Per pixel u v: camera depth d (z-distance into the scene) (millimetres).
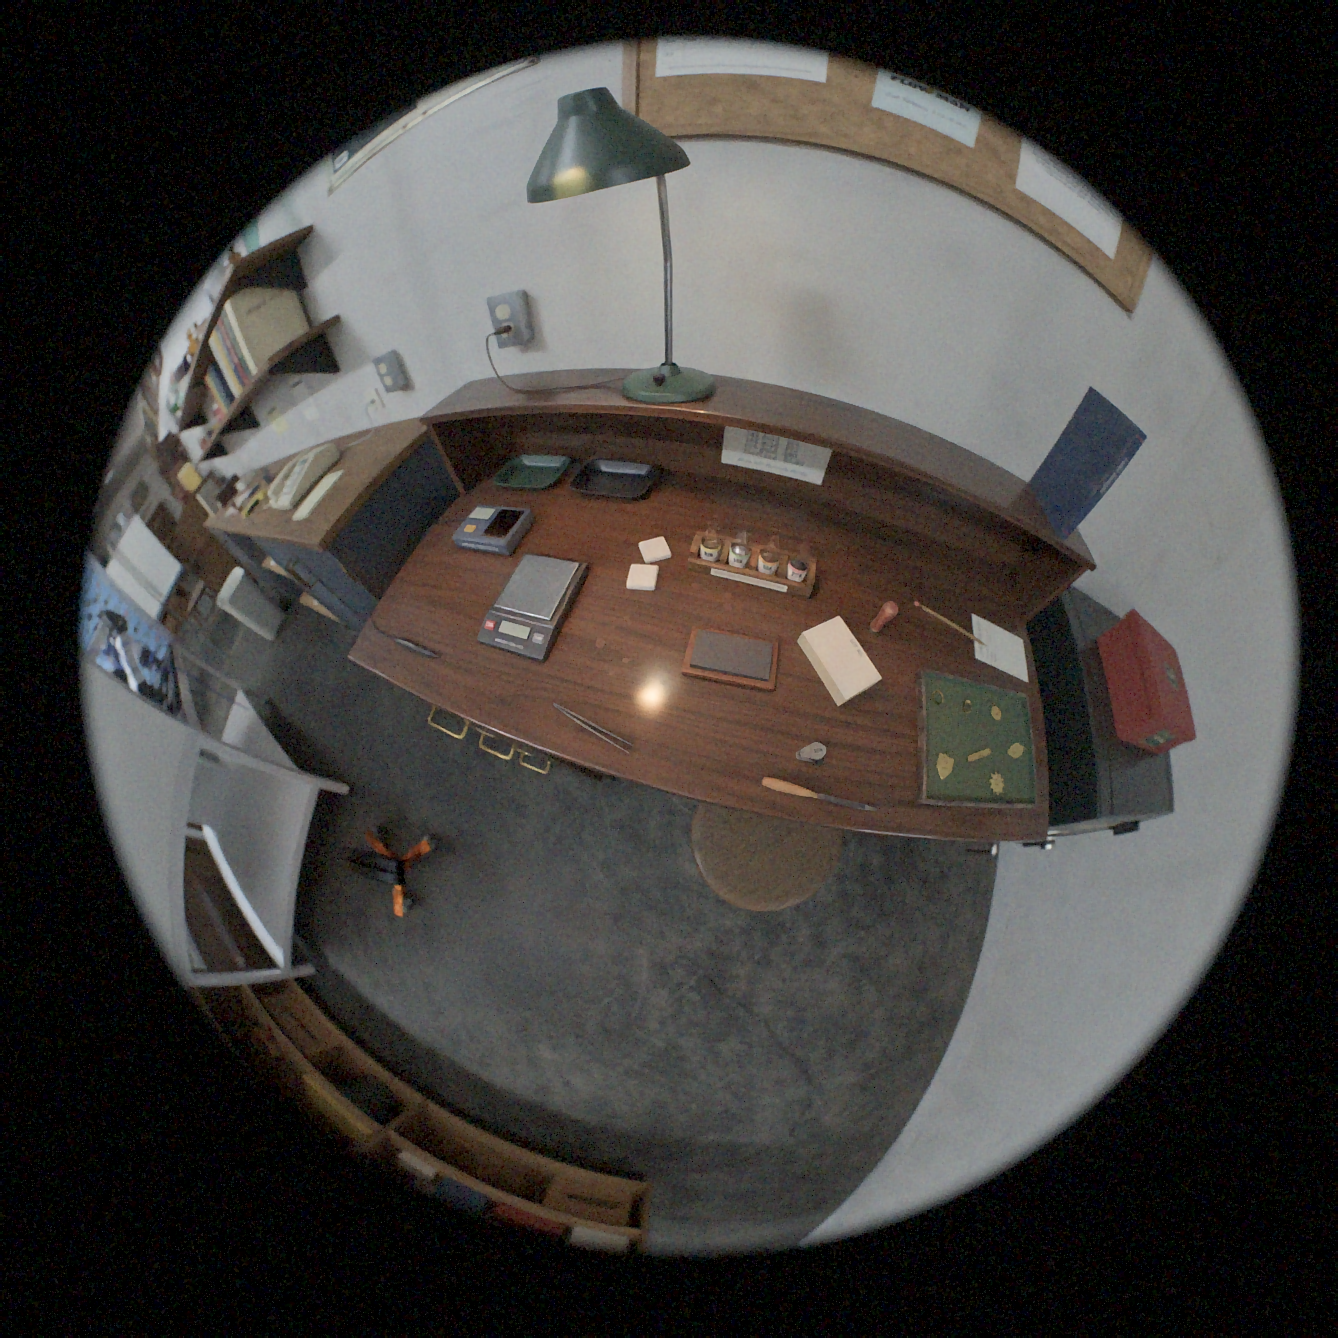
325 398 538
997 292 192
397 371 488
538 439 656
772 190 186
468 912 834
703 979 786
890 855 968
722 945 845
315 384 479
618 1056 617
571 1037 642
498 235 257
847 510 632
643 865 969
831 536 592
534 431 638
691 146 131
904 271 239
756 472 626
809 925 869
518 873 926
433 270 291
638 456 658
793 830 610
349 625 1125
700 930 870
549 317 421
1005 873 831
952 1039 526
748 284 336
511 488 651
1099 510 365
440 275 306
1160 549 298
